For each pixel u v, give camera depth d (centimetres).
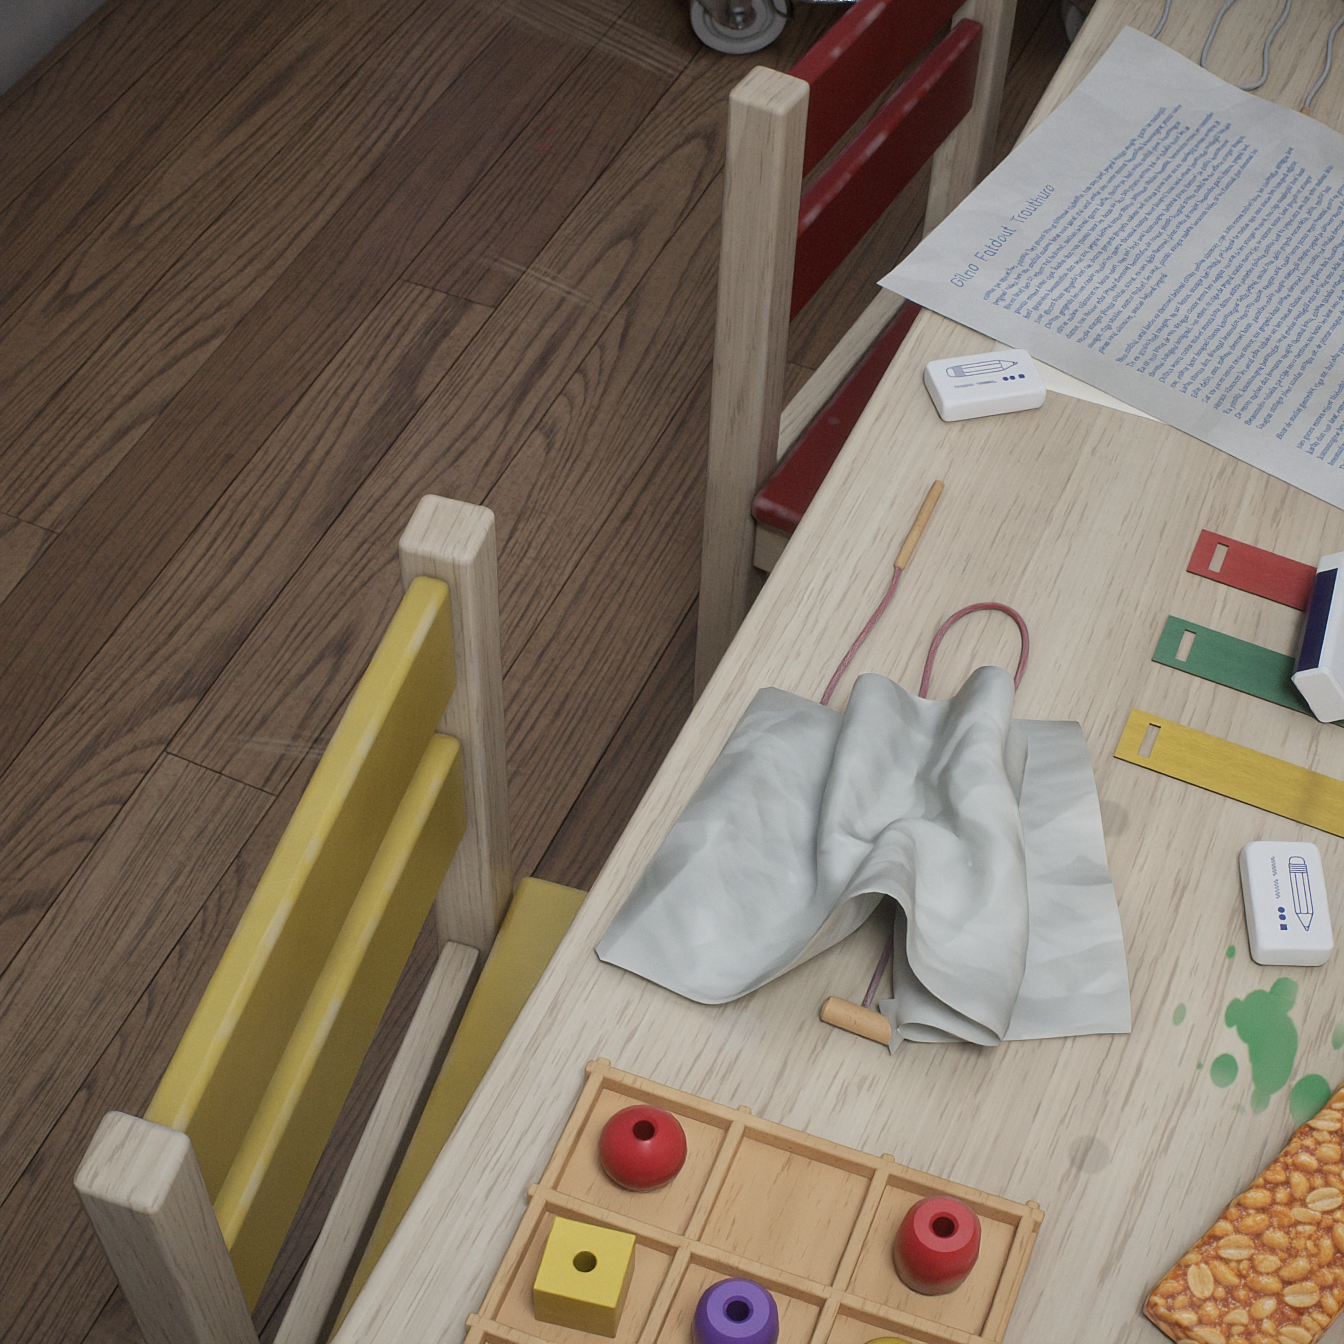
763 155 95.8
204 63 184.0
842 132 103.3
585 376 160.1
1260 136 92.8
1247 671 73.8
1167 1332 58.1
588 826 135.0
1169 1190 61.5
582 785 136.9
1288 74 96.5
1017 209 89.0
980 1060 64.1
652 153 177.2
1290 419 81.7
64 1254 115.5
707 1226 60.0
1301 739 72.1
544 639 144.2
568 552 149.1
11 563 147.0
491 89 182.3
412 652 75.3
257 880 131.6
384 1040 125.0
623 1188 60.6
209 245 168.5
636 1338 57.8
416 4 190.2
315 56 184.9
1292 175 91.1
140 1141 61.9
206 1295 66.9
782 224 99.2
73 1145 119.8
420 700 77.3
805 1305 58.5
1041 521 77.9
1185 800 70.4
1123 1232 60.7
